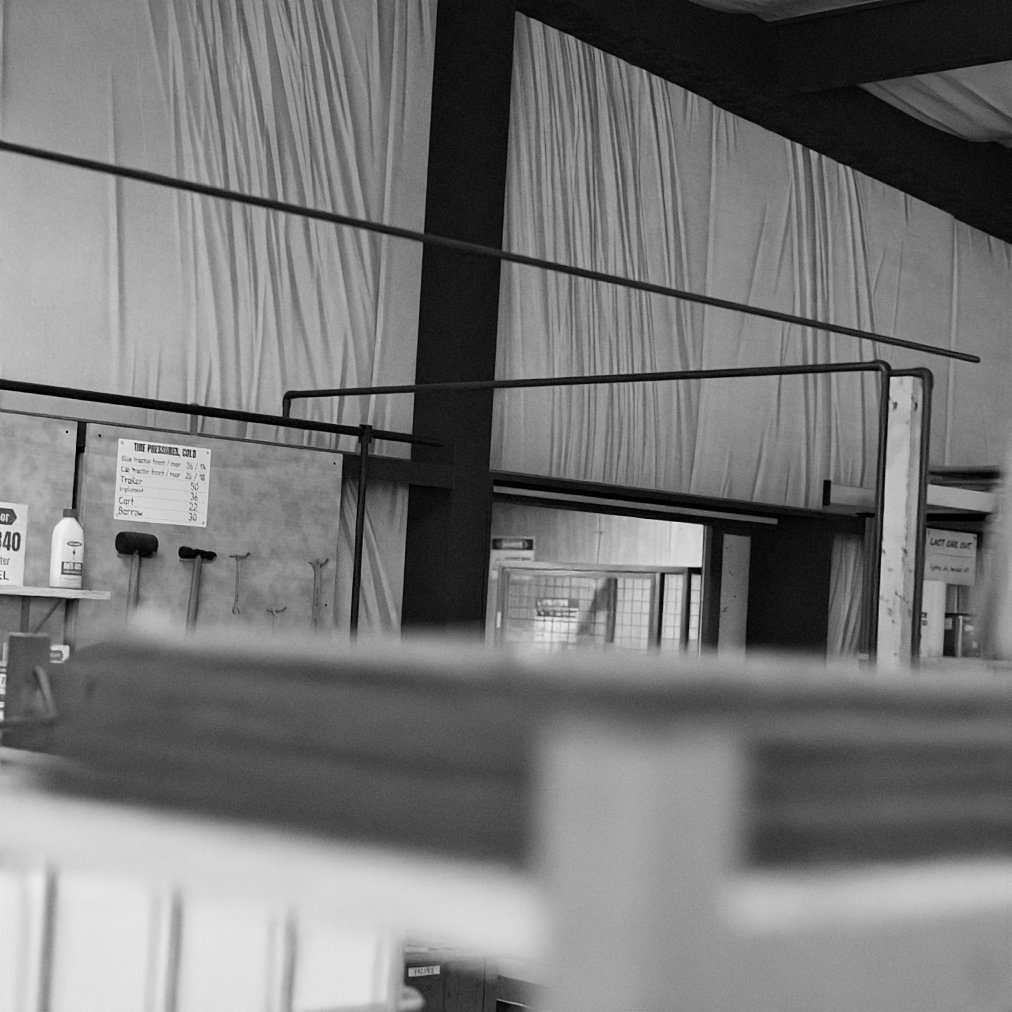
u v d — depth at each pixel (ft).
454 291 22.205
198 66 20.600
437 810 2.550
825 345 27.381
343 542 21.871
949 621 27.275
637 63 24.866
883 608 15.913
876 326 28.074
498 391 23.420
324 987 8.410
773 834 2.515
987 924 2.329
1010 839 2.753
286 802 2.655
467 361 22.138
